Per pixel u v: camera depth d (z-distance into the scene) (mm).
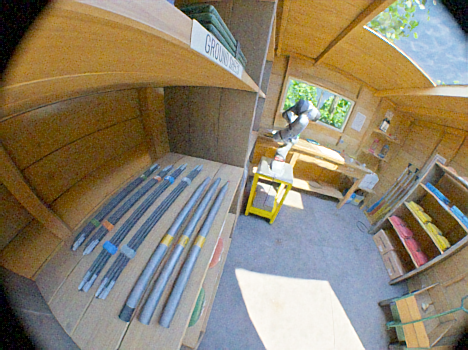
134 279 198
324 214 1841
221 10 246
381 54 514
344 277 1033
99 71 54
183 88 466
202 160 670
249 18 261
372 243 1423
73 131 198
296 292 930
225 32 135
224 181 556
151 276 212
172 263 242
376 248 1345
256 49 337
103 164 354
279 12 562
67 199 212
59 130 151
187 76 174
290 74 1412
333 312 745
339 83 1338
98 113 269
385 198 1743
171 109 536
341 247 1365
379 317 584
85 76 51
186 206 383
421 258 610
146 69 92
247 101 470
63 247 154
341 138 1776
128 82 167
